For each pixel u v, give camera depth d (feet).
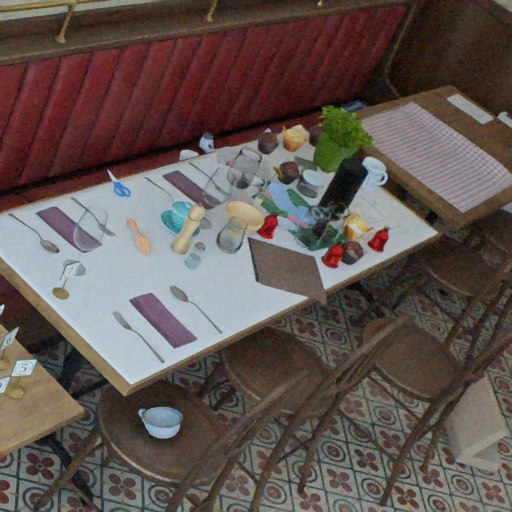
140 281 10.198
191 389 13.181
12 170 12.222
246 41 13.952
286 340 11.892
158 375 9.275
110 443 9.878
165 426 9.872
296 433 13.166
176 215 10.906
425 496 13.021
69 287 9.794
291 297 10.792
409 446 12.228
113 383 9.113
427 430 12.655
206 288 10.448
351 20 15.623
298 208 12.099
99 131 12.925
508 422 14.744
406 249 12.288
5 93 11.194
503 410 14.925
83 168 13.278
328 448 13.139
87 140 12.979
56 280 9.812
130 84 12.696
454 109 16.056
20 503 11.012
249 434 9.429
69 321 9.433
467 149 14.842
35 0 11.201
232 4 13.752
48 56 11.254
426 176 13.889
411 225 12.769
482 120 16.093
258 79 14.830
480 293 13.735
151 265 10.451
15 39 11.165
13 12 11.093
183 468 9.898
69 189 12.829
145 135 13.758
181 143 15.158
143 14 12.556
